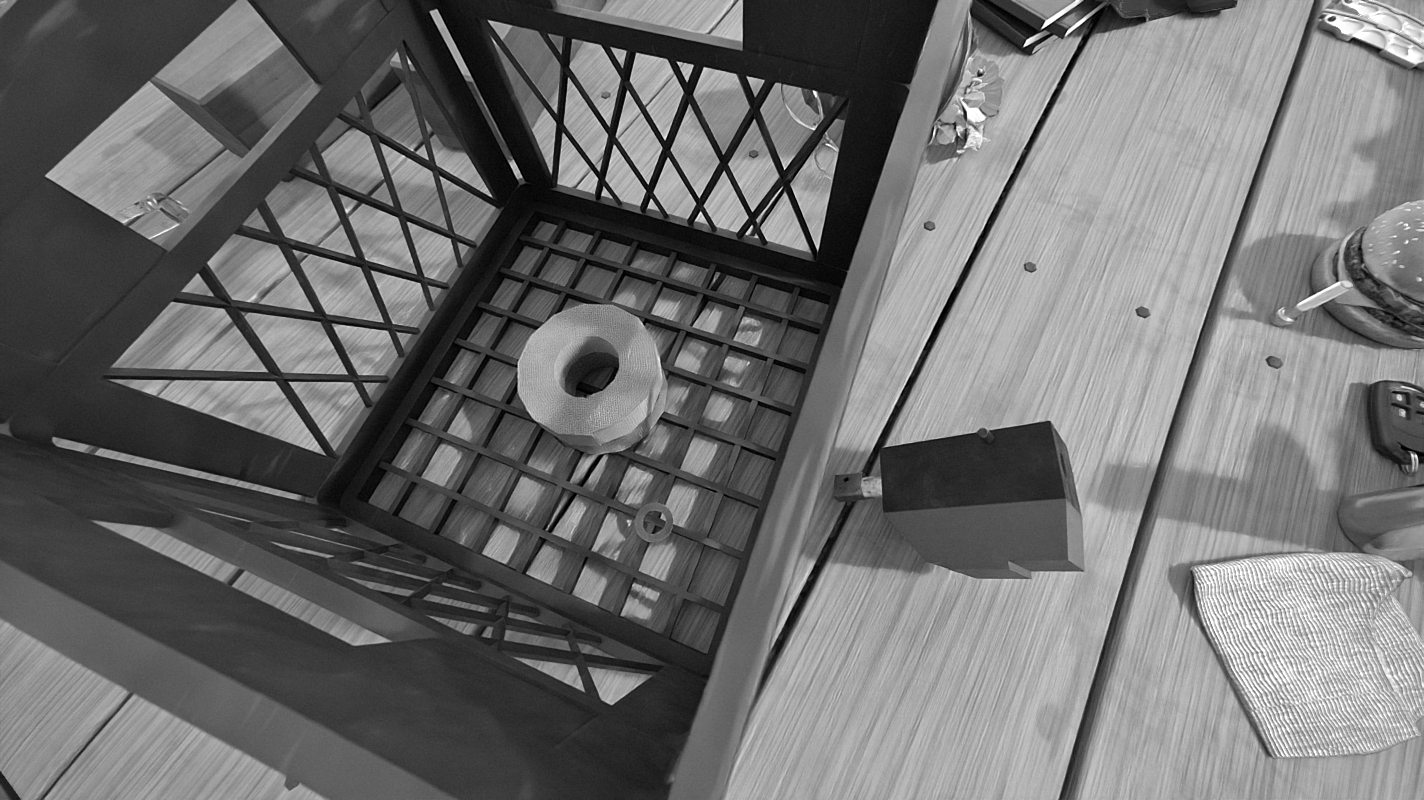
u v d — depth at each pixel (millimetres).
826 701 334
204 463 291
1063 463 297
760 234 415
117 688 361
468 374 423
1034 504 278
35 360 220
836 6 245
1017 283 441
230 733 93
